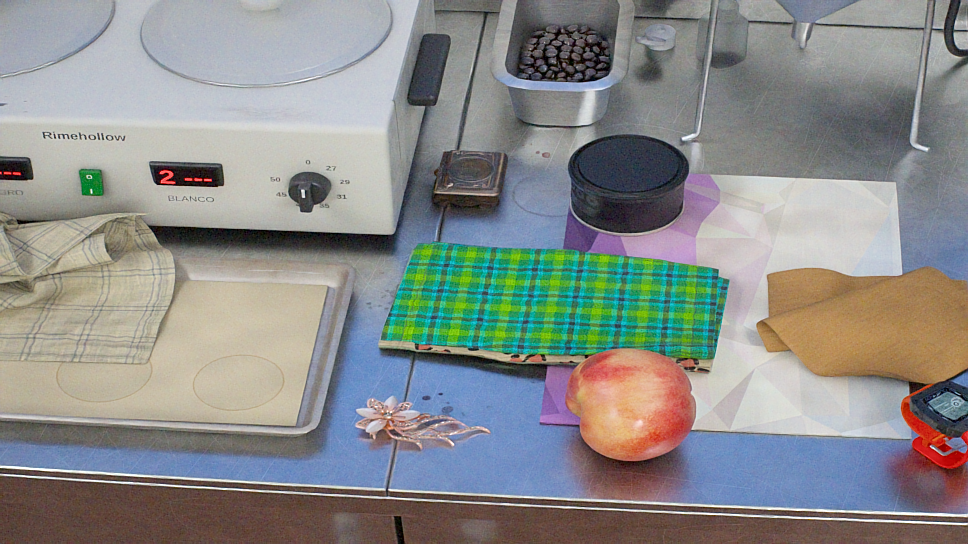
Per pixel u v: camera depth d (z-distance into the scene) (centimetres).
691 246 149.6
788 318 139.6
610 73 157.3
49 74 148.1
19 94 146.2
